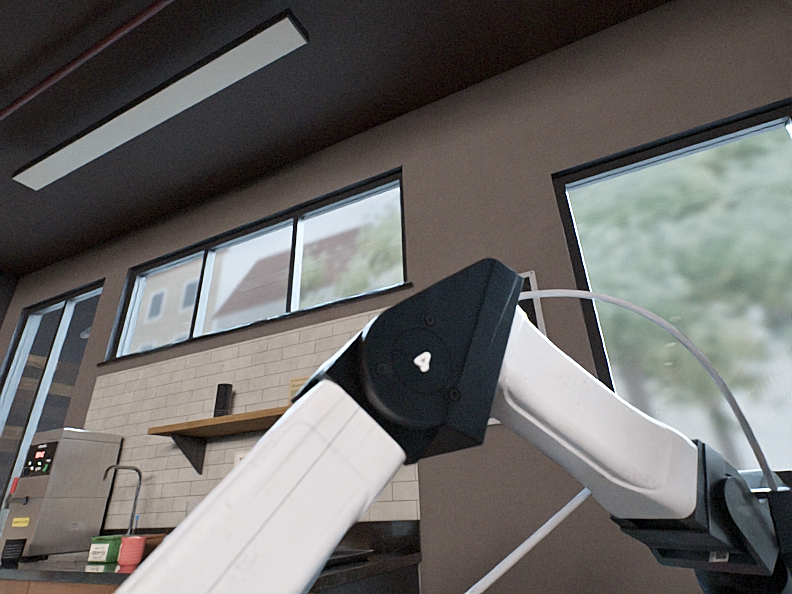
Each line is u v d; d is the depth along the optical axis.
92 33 2.003
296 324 2.253
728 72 1.730
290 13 1.815
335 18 1.985
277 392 2.132
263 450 0.195
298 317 2.265
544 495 1.466
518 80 2.201
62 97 2.299
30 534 2.018
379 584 1.318
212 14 1.948
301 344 2.178
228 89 2.295
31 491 2.136
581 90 2.009
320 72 2.227
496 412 0.294
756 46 1.719
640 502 0.296
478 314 0.252
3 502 2.890
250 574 0.172
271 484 0.187
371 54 2.149
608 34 2.059
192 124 2.491
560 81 2.082
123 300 3.109
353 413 0.208
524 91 2.157
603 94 1.949
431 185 2.198
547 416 0.277
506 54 2.178
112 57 2.111
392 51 2.140
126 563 1.468
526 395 0.272
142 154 2.682
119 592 0.164
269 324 2.339
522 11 1.990
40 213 3.156
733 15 1.812
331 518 0.192
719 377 0.316
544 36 2.101
